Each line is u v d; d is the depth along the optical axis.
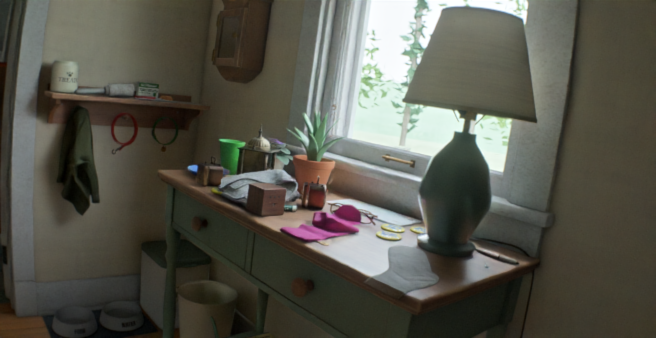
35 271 1.835
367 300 0.822
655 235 0.846
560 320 0.994
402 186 1.290
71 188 1.814
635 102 0.881
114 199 2.039
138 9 1.943
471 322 0.923
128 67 1.969
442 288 0.764
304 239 0.916
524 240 1.051
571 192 0.988
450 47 0.873
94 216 1.988
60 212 1.879
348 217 1.139
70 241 1.929
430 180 0.952
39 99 1.738
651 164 0.857
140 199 2.124
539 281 1.038
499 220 1.100
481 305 0.937
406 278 0.785
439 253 0.949
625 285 0.888
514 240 1.070
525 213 1.024
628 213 0.892
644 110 0.867
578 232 0.974
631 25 0.879
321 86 1.621
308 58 1.619
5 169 1.807
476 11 0.861
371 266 0.831
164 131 2.143
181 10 2.077
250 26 1.775
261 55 1.834
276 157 1.512
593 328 0.934
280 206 1.091
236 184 1.166
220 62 1.866
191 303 1.710
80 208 1.842
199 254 2.082
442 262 0.904
